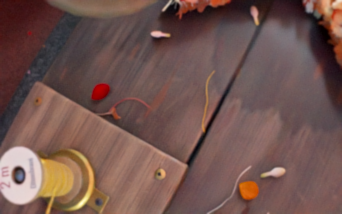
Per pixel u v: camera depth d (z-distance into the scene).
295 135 0.227
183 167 0.215
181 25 0.263
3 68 1.146
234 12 0.259
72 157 0.221
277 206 0.216
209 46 0.255
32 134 0.239
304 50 0.242
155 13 0.270
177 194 0.229
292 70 0.240
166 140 0.240
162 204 0.211
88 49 0.271
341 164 0.216
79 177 0.213
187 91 0.248
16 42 1.168
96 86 0.258
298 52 0.243
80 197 0.213
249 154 0.229
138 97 0.253
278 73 0.241
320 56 0.239
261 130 0.232
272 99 0.236
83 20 0.280
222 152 0.232
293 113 0.231
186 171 0.218
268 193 0.220
